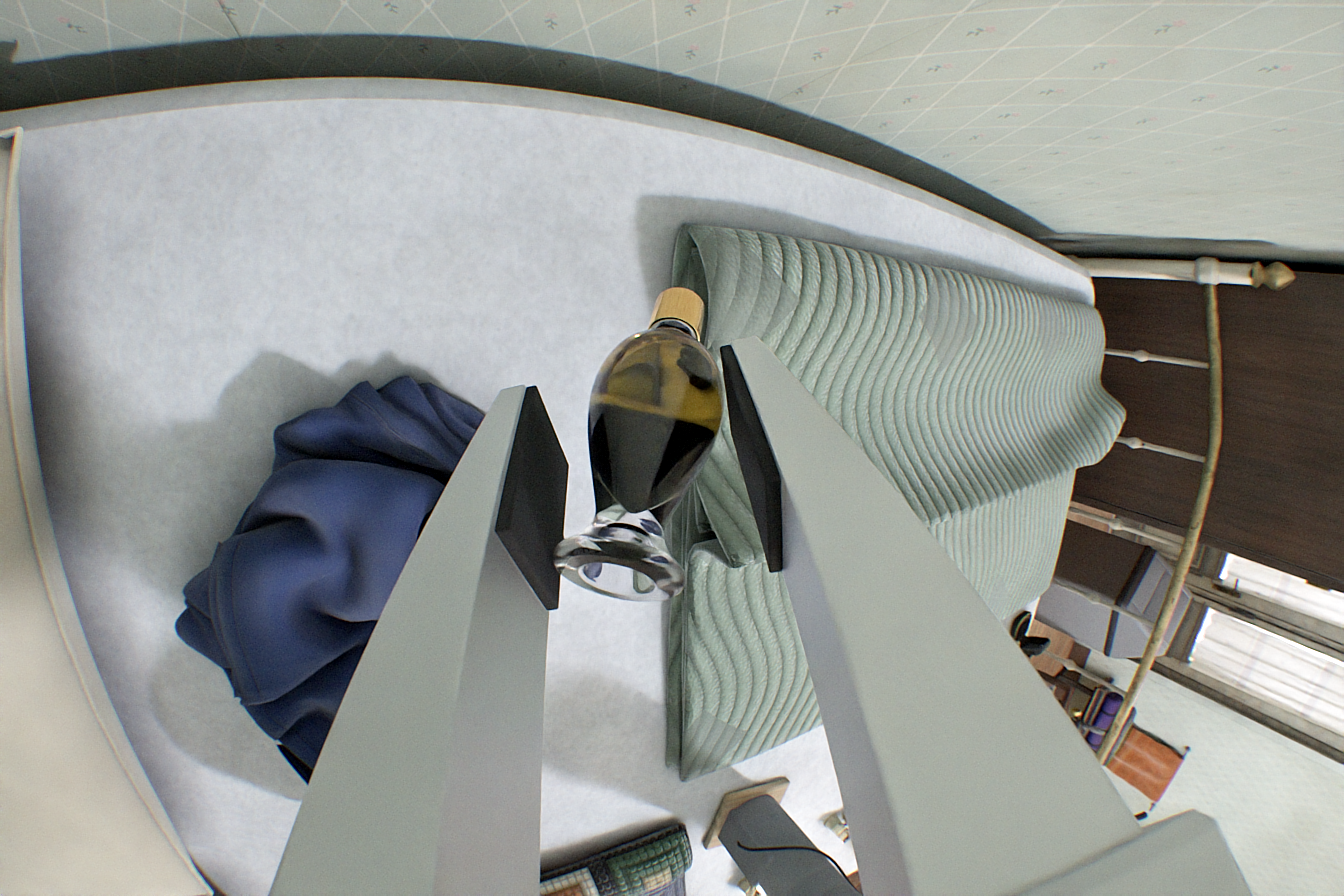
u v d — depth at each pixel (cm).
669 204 38.5
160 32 21.2
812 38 34.2
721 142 38.9
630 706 49.1
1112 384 88.2
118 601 26.0
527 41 35.6
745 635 49.9
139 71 24.6
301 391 30.2
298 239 27.6
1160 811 228.3
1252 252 54.3
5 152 12.8
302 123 25.4
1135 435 84.3
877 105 45.2
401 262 31.2
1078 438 69.8
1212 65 20.7
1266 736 172.7
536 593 6.9
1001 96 37.2
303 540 27.3
